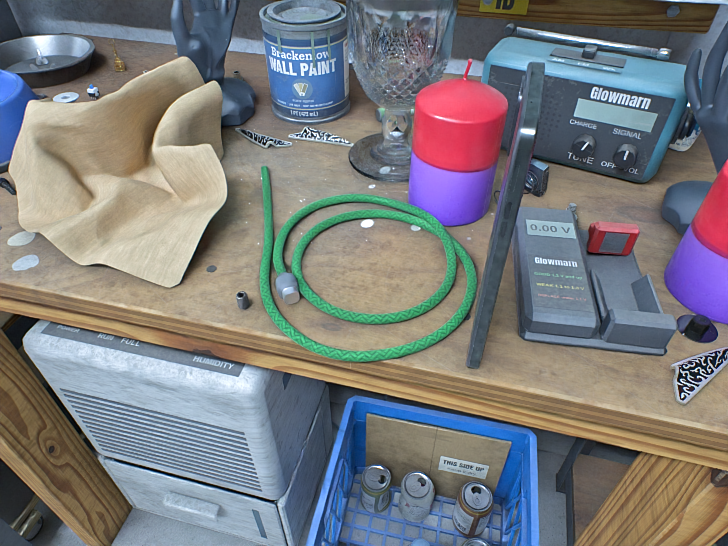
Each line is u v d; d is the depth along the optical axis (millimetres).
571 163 484
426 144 389
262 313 358
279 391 703
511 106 476
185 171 418
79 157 442
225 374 637
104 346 668
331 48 511
